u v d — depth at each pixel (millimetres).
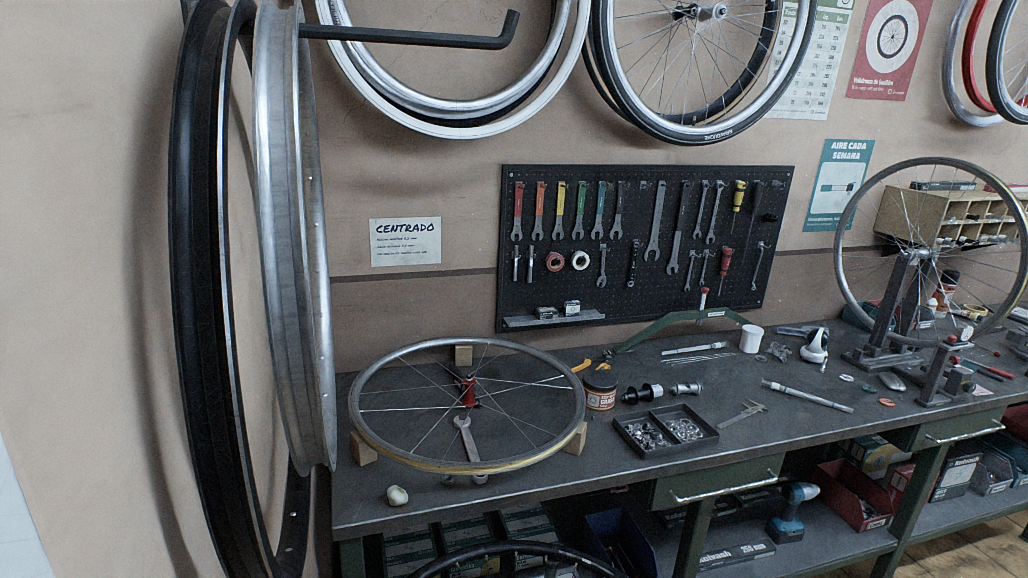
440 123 1399
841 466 2114
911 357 1893
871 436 2154
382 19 1355
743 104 1762
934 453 1739
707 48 1547
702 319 1921
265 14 367
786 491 1795
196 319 269
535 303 1778
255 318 622
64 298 203
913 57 1900
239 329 527
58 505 188
